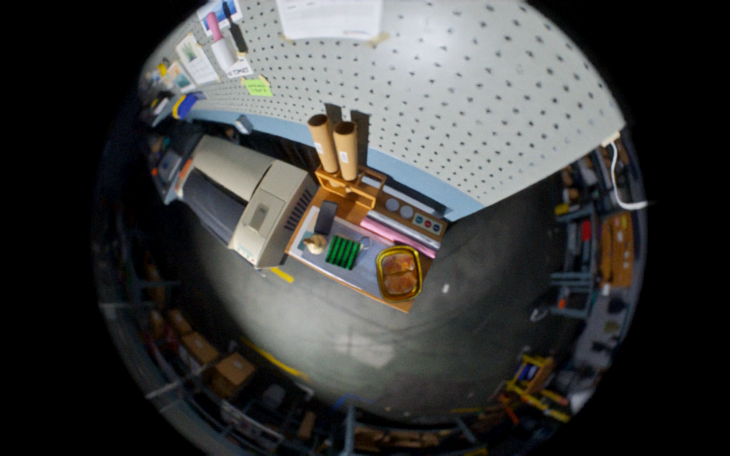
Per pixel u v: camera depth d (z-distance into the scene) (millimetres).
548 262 1639
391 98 295
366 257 710
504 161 287
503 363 1370
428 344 1454
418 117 315
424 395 1310
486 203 466
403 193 932
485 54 111
